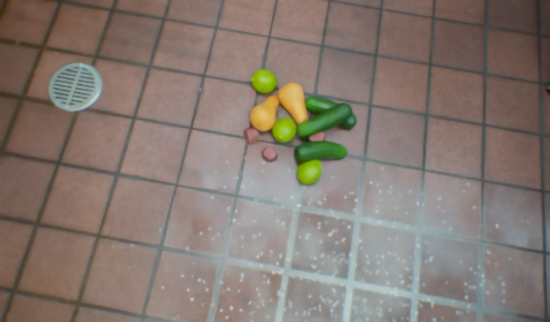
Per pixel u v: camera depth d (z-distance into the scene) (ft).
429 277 2.524
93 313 2.419
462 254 2.570
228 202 2.638
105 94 2.848
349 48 3.003
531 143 2.808
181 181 2.673
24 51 2.936
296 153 2.512
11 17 3.019
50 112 2.799
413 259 2.555
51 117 2.788
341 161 2.738
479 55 3.009
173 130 2.779
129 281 2.478
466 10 3.126
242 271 2.510
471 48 3.026
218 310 2.440
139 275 2.490
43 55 2.930
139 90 2.863
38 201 2.613
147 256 2.525
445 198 2.677
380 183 2.698
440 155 2.767
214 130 2.785
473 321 2.452
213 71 2.921
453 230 2.615
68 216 2.588
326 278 2.507
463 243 2.591
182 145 2.748
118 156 2.715
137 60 2.934
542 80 2.958
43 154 2.708
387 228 2.609
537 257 2.575
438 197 2.678
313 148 2.507
